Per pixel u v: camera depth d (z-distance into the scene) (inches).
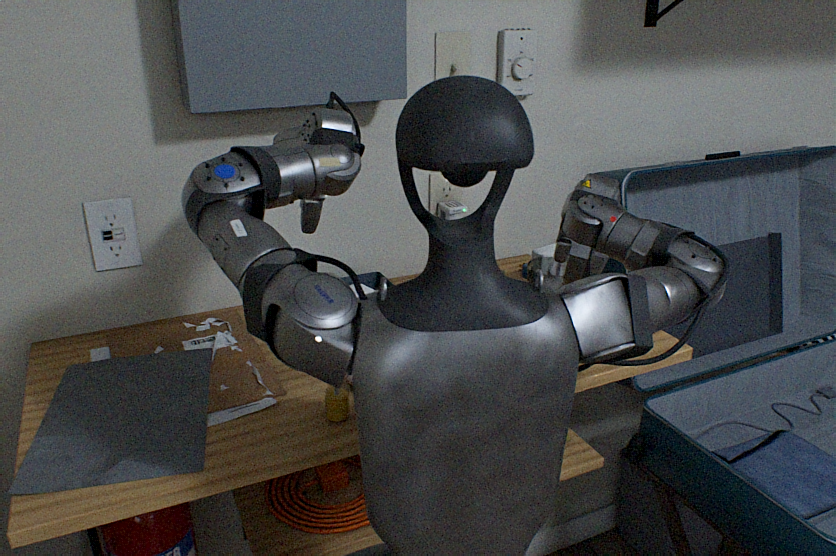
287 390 36.74
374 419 23.43
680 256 29.69
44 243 40.22
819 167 62.76
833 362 63.70
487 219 24.49
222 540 53.23
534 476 25.07
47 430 33.19
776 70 61.22
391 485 24.50
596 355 25.00
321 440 32.58
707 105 59.06
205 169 26.91
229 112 42.19
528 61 48.41
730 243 62.14
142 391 36.27
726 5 56.09
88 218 40.59
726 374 57.00
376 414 23.31
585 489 70.50
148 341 41.58
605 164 56.45
